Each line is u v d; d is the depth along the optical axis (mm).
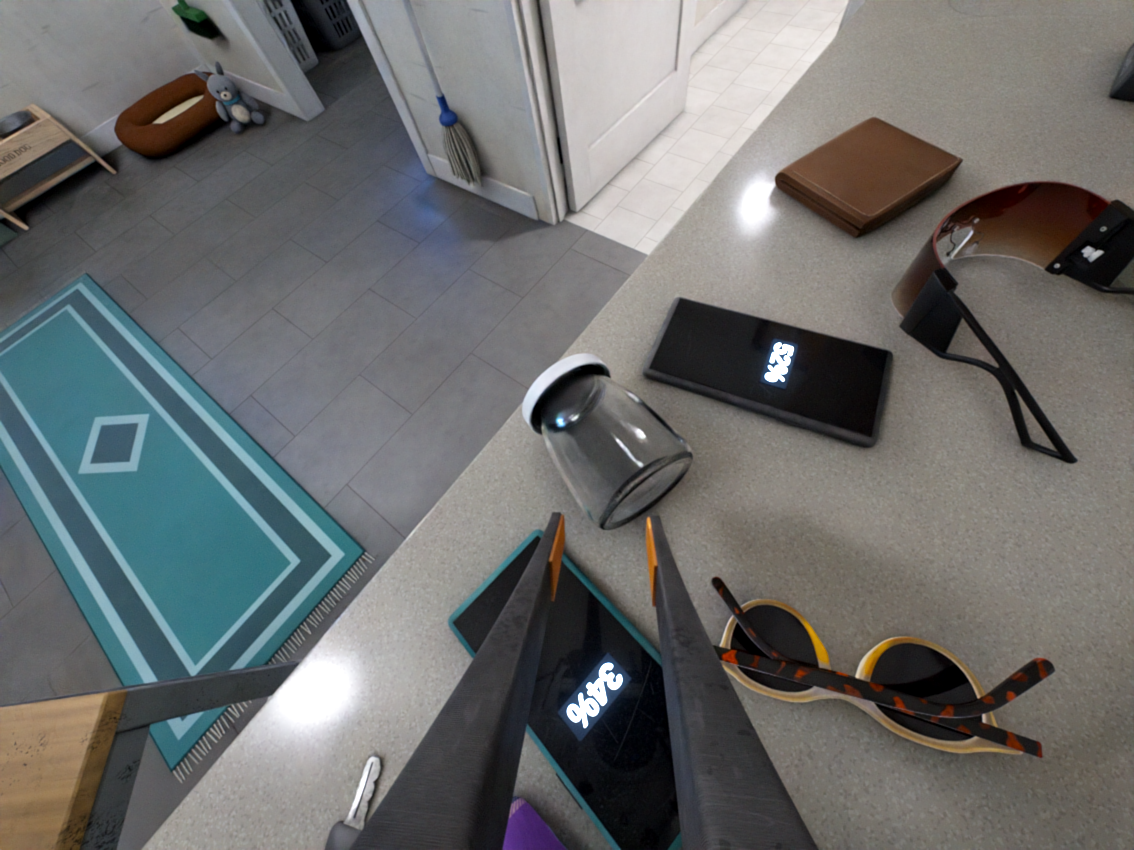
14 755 299
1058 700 190
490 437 1297
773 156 375
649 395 284
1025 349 265
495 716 78
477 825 63
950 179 336
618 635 213
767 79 1946
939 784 182
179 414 1485
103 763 301
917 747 188
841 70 419
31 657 1170
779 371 267
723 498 248
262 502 1289
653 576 125
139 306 1784
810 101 403
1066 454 223
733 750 71
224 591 1179
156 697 341
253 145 2262
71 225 2134
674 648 93
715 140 1797
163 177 2231
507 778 79
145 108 2358
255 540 1236
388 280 1665
